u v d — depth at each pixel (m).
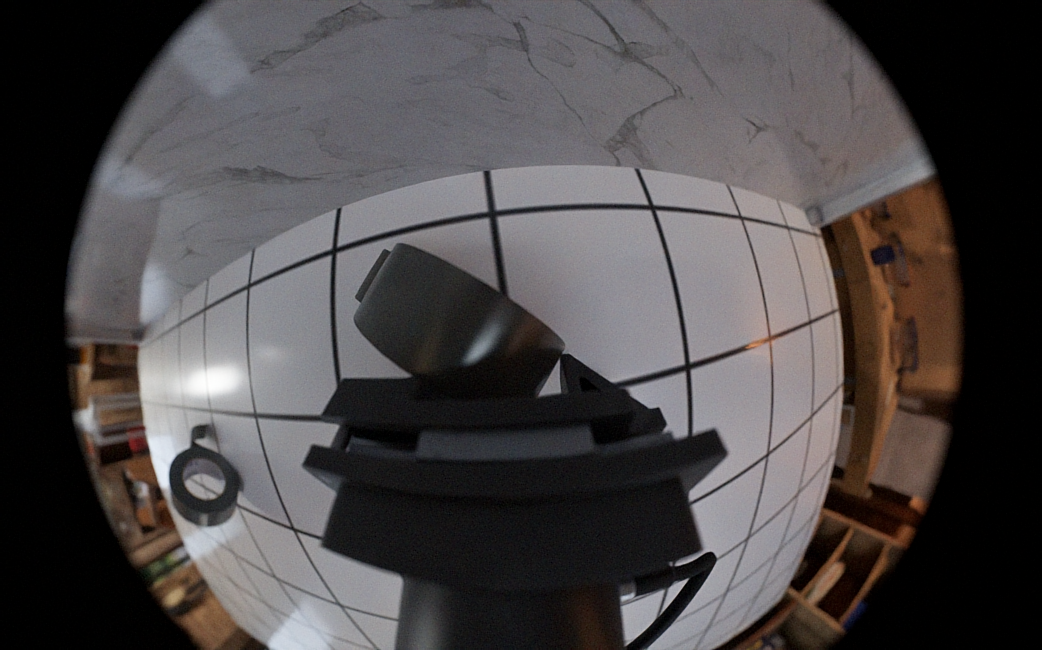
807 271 0.193
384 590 0.146
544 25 0.060
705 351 0.177
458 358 0.075
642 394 0.173
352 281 0.174
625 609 0.149
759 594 0.140
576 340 0.175
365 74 0.069
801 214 0.204
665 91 0.095
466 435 0.053
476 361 0.077
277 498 0.151
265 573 0.129
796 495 0.163
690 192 0.191
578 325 0.176
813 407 0.176
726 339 0.179
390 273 0.083
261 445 0.156
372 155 0.134
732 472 0.167
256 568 0.128
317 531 0.150
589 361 0.174
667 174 0.192
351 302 0.172
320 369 0.167
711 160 0.160
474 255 0.178
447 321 0.075
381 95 0.087
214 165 0.061
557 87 0.104
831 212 0.161
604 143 0.158
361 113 0.094
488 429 0.054
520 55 0.080
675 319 0.178
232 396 0.158
